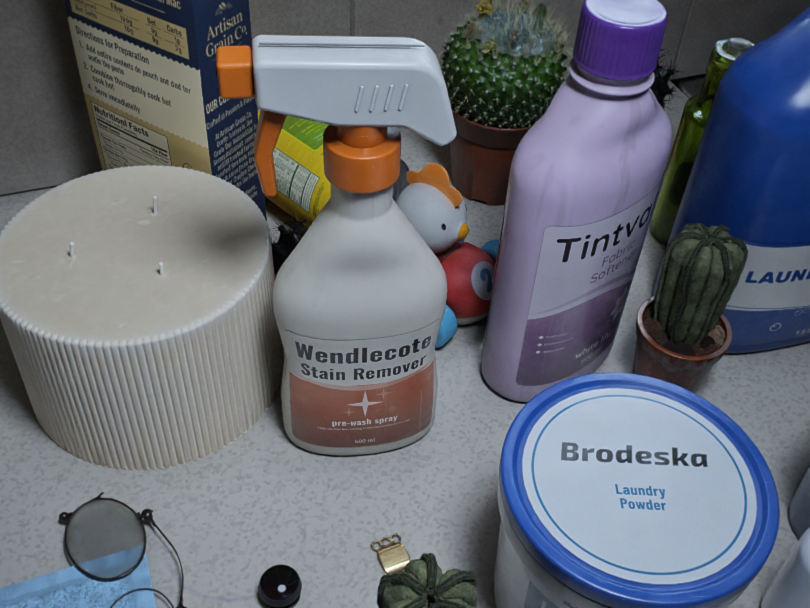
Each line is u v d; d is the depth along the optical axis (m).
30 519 0.478
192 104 0.516
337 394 0.476
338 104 0.366
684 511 0.377
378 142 0.385
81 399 0.464
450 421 0.537
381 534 0.481
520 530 0.369
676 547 0.365
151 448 0.493
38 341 0.444
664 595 0.348
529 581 0.391
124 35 0.514
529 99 0.606
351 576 0.463
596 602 0.357
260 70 0.350
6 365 0.553
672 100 0.804
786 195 0.491
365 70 0.357
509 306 0.498
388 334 0.447
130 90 0.539
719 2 0.782
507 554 0.408
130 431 0.480
